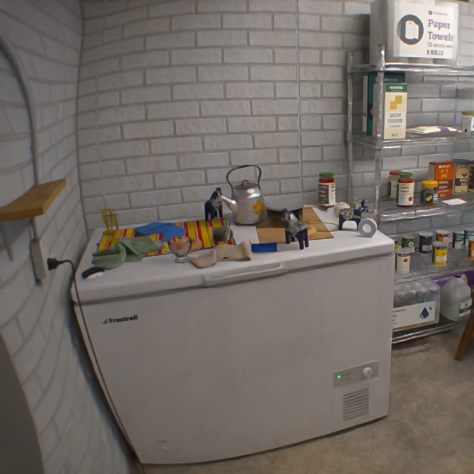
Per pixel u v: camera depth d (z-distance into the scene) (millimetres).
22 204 738
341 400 1663
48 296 992
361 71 1832
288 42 1849
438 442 1664
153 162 1774
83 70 1509
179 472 1421
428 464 1550
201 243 1446
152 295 1245
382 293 1587
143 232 1568
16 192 795
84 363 1264
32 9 1020
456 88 2268
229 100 1829
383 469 1533
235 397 1464
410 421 1787
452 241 2410
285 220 1463
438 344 2344
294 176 2047
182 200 1876
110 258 1300
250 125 1893
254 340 1426
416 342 2362
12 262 741
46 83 1031
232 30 1744
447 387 1999
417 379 2058
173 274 1252
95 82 1563
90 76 1539
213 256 1336
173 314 1284
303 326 1489
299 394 1572
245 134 1901
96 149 1655
